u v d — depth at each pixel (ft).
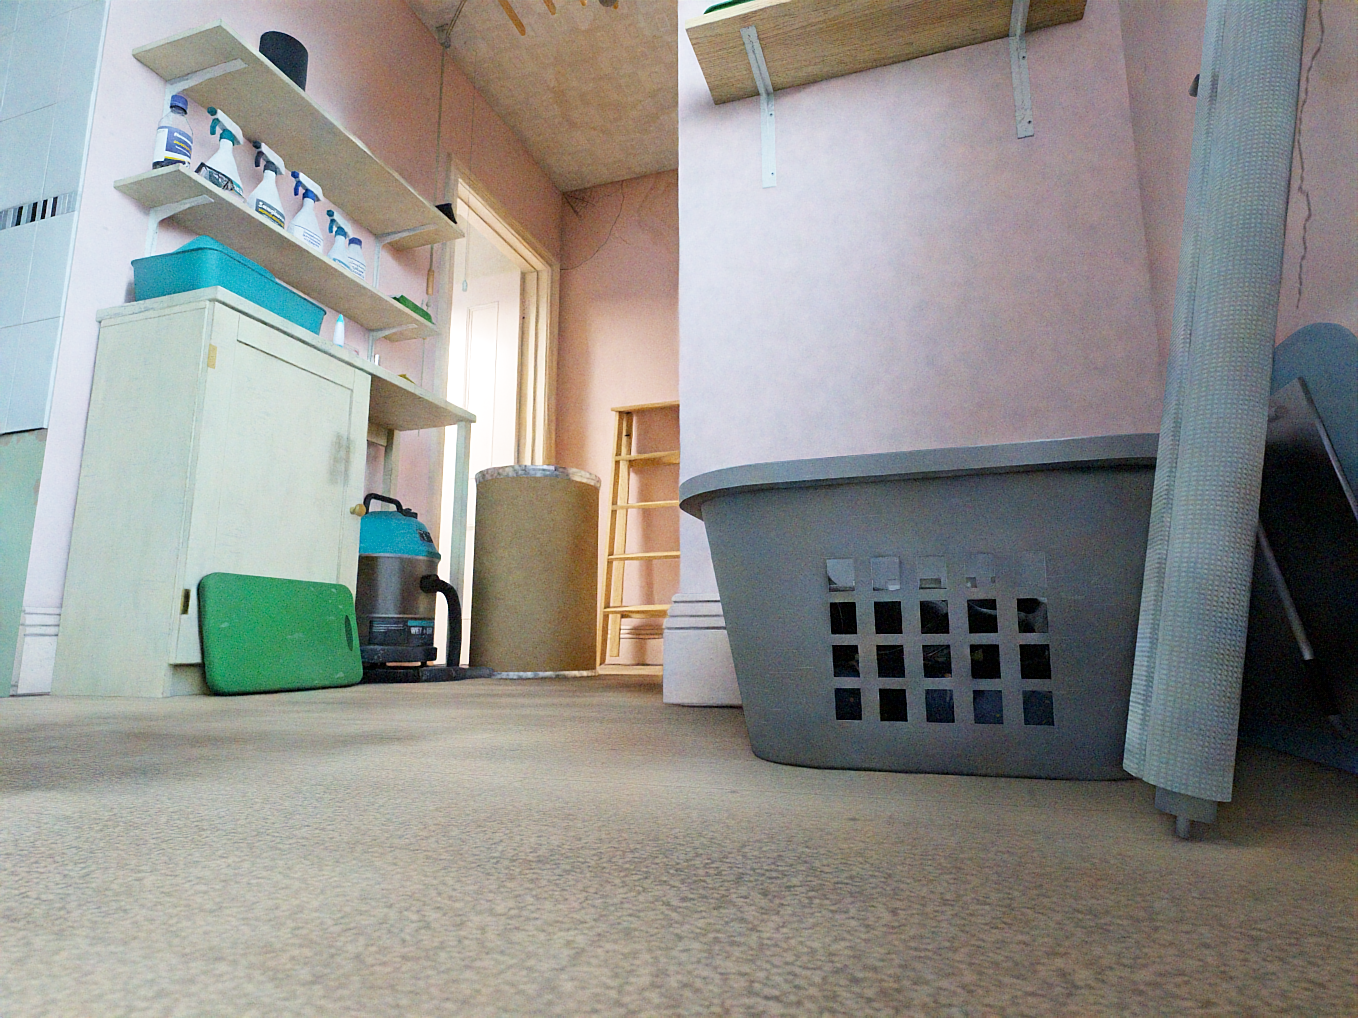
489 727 2.985
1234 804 1.516
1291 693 1.966
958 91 4.023
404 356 8.931
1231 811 1.454
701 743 2.477
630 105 11.169
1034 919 0.894
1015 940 0.832
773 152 4.297
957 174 3.951
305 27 7.723
